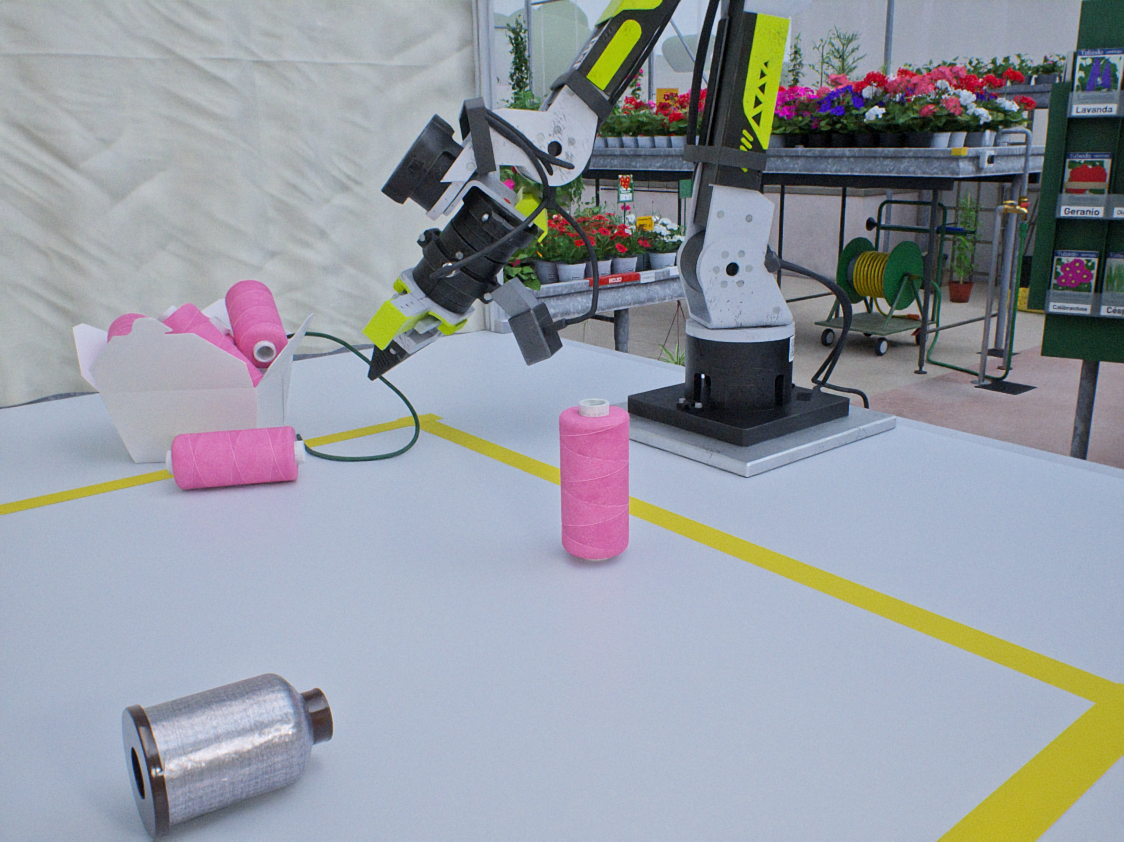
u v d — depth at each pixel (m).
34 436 0.881
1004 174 4.996
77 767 0.409
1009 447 0.811
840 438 0.807
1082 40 1.737
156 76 1.034
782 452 0.763
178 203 1.076
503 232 0.751
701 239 0.816
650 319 6.224
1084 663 0.475
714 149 0.777
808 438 0.796
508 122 0.727
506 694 0.459
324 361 1.161
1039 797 0.379
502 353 1.186
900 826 0.366
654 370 1.086
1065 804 0.375
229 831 0.370
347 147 1.180
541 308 0.801
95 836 0.368
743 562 0.596
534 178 0.751
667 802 0.382
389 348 0.821
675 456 0.795
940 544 0.616
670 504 0.692
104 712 0.449
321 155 1.159
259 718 0.373
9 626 0.531
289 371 0.879
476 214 0.755
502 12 11.029
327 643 0.508
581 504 0.578
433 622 0.529
